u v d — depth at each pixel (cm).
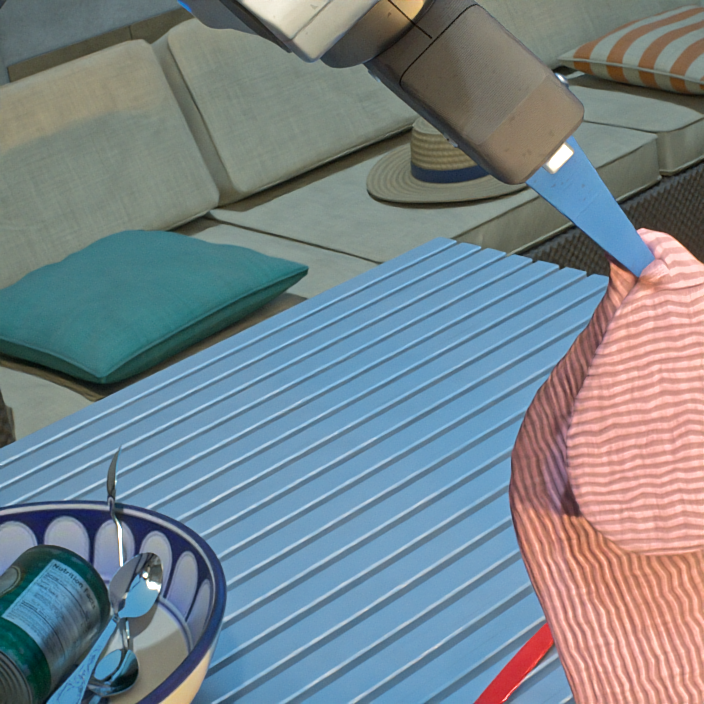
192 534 101.7
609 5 357.6
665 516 59.9
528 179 51.6
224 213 303.2
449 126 47.6
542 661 97.9
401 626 103.9
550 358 136.3
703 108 317.8
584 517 61.1
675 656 64.7
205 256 249.8
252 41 303.8
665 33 328.3
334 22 41.5
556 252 294.1
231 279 245.4
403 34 48.8
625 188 304.5
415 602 106.0
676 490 59.6
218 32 300.1
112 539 106.9
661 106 321.3
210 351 148.5
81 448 135.0
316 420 133.1
